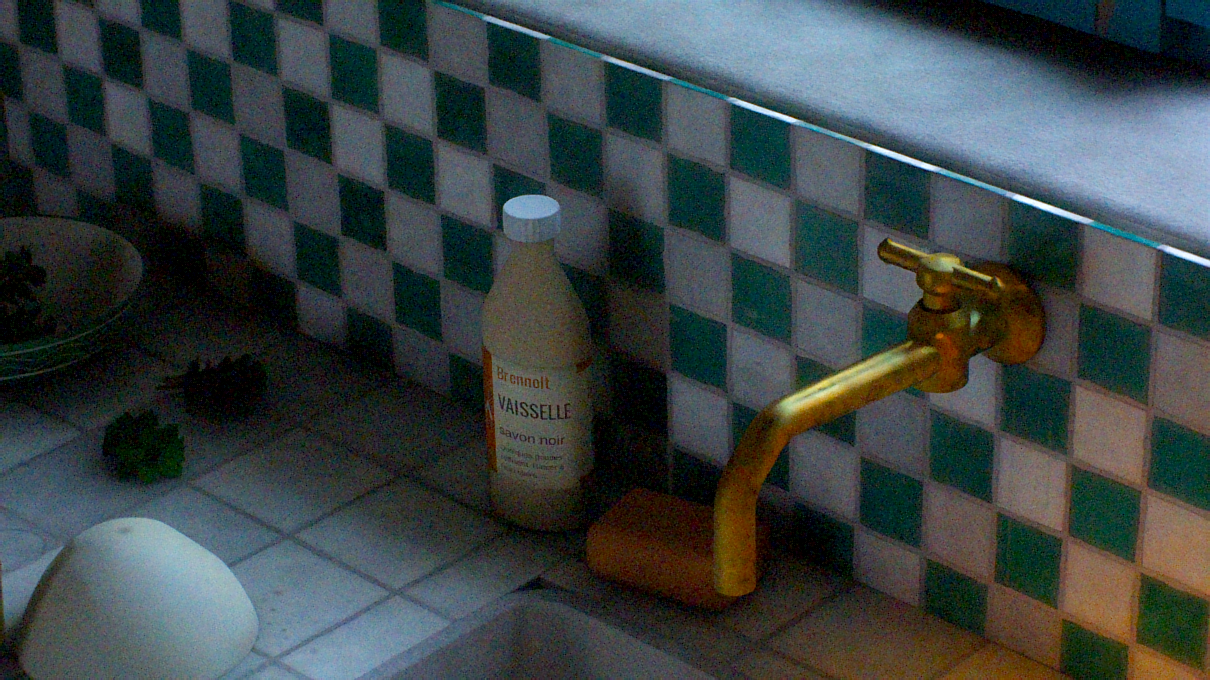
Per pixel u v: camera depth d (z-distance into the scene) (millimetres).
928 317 1653
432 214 2025
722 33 1879
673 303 1895
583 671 1862
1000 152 1717
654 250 1889
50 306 2193
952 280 1641
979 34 1871
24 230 2214
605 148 1887
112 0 2188
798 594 1862
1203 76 1809
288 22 2057
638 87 1847
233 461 2017
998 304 1691
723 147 1816
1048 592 1764
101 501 1975
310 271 2141
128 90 2215
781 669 1791
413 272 2061
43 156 2324
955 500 1789
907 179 1724
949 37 1867
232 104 2134
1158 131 1739
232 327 2185
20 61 2299
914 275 1747
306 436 2044
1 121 2372
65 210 2329
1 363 2045
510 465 1915
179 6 2135
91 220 2309
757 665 1795
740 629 1829
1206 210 1647
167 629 1773
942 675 1781
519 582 1880
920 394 1777
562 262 1953
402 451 2024
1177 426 1653
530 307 1862
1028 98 1783
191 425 2061
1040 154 1714
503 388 1892
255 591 1876
